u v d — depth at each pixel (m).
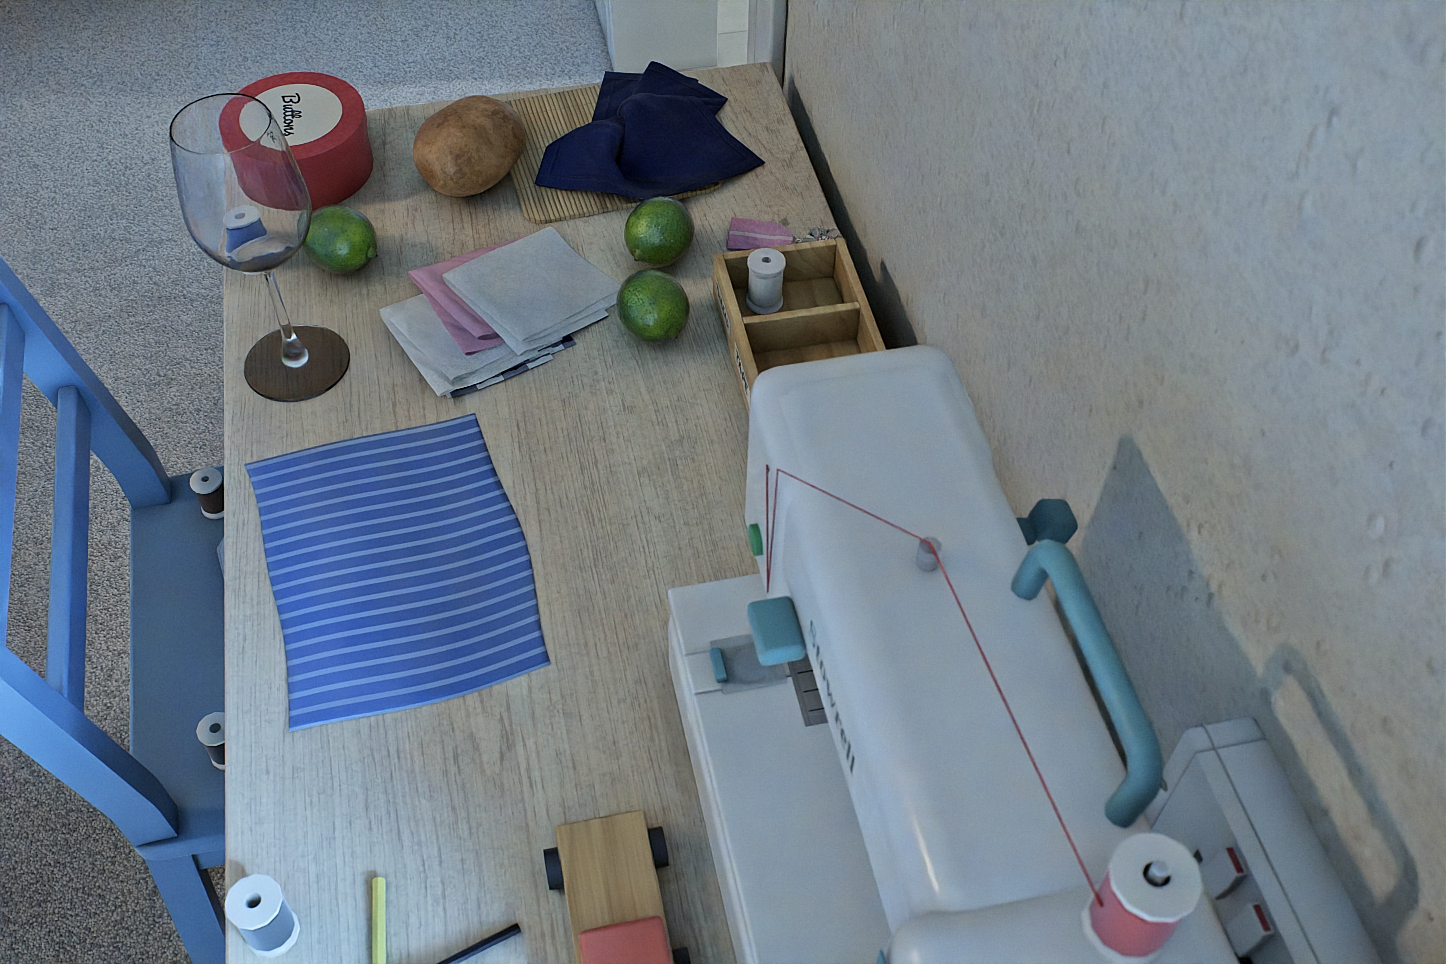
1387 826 0.539
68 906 1.534
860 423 0.625
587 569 0.921
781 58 1.288
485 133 1.108
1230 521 0.621
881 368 0.649
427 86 2.445
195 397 1.993
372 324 1.056
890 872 0.532
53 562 1.064
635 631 0.892
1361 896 0.565
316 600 0.902
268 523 0.939
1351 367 0.515
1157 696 0.724
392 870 0.792
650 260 1.073
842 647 0.564
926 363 0.651
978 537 0.587
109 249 2.179
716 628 0.794
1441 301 0.461
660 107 1.175
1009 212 0.816
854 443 0.618
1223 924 0.615
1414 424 0.485
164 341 2.060
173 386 2.006
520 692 0.863
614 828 0.786
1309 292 0.534
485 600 0.904
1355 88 0.487
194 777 1.141
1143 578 0.718
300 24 2.553
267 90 1.143
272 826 0.807
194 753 1.154
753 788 0.733
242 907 0.732
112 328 2.075
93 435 1.225
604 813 0.815
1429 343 0.470
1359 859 0.562
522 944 0.767
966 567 0.578
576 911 0.756
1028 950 0.480
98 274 2.145
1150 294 0.660
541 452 0.981
